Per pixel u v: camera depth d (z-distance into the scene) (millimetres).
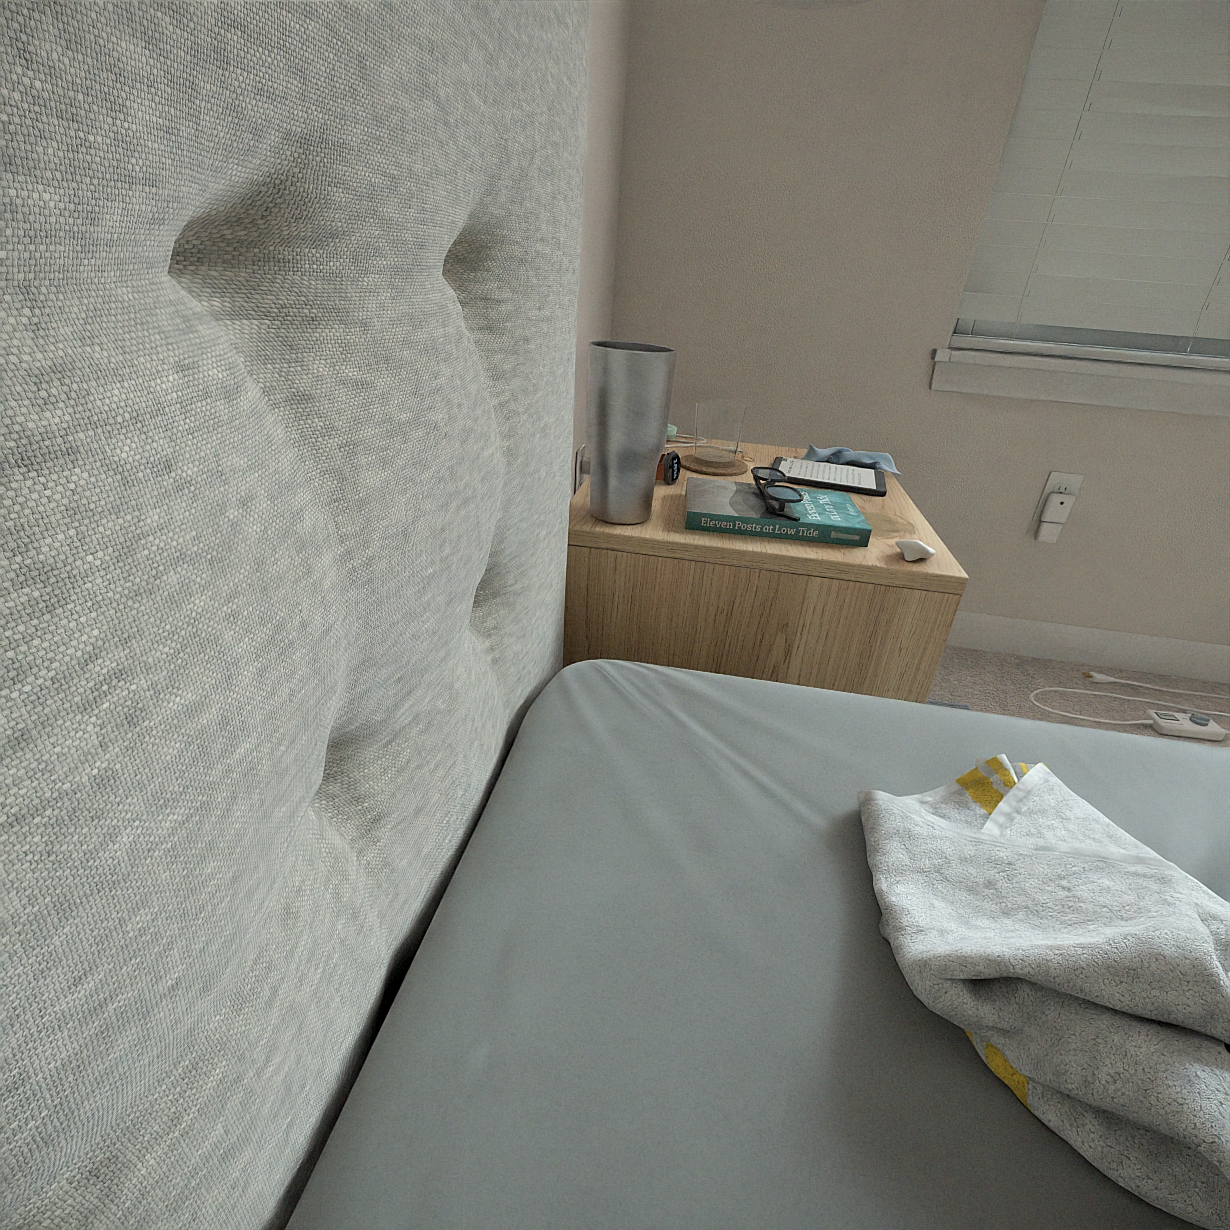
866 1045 328
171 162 173
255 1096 254
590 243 1181
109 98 149
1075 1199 279
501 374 449
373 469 285
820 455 1026
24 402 140
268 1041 259
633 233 1406
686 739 527
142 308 177
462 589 400
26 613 142
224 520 197
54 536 146
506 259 439
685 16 1240
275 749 234
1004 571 1602
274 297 249
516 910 379
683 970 355
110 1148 204
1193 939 295
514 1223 258
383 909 366
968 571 1615
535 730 534
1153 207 1292
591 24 995
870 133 1274
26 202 136
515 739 542
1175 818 489
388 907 371
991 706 1460
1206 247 1311
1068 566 1575
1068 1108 296
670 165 1344
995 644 1672
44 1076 168
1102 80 1231
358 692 318
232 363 211
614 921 377
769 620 738
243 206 229
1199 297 1346
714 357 1489
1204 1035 288
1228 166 1254
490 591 539
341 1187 270
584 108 509
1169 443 1430
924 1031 336
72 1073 176
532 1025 323
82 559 152
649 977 350
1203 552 1516
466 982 341
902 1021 340
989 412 1455
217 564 194
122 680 165
